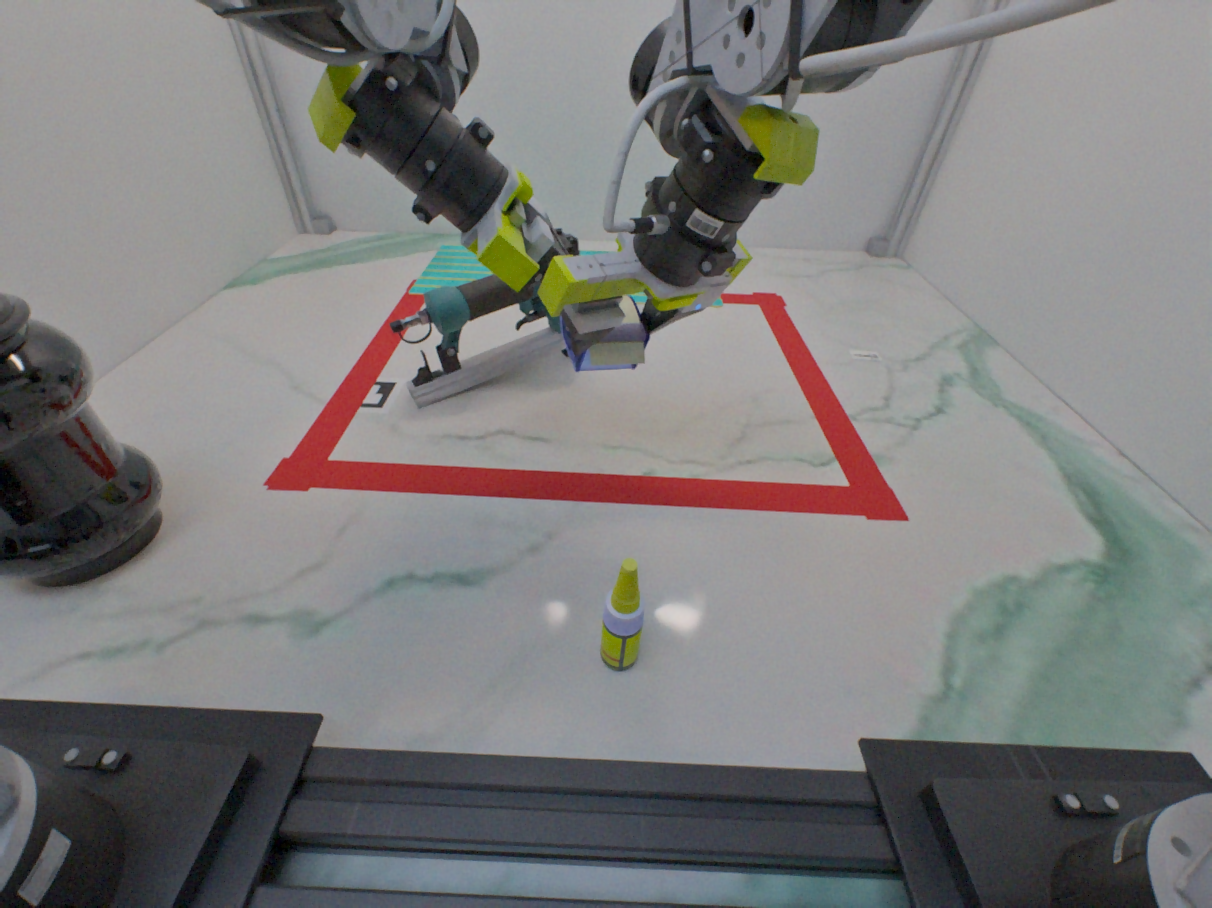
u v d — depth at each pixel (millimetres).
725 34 244
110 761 249
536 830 257
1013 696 355
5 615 378
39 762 254
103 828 222
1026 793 257
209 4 248
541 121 887
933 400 626
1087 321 605
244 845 244
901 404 617
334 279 841
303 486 486
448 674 355
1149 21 548
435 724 330
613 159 921
